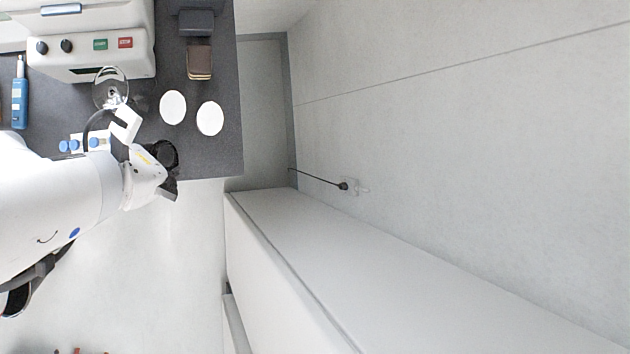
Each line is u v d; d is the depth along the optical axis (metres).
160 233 1.390
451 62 0.519
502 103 0.435
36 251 0.135
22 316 1.369
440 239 0.560
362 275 0.515
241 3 1.007
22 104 0.499
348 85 0.863
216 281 1.378
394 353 0.334
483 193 0.471
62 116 0.517
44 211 0.137
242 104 1.423
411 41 0.611
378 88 0.727
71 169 0.171
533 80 0.393
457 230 0.522
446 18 0.524
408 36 0.618
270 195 1.218
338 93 0.922
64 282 1.377
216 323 1.368
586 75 0.337
